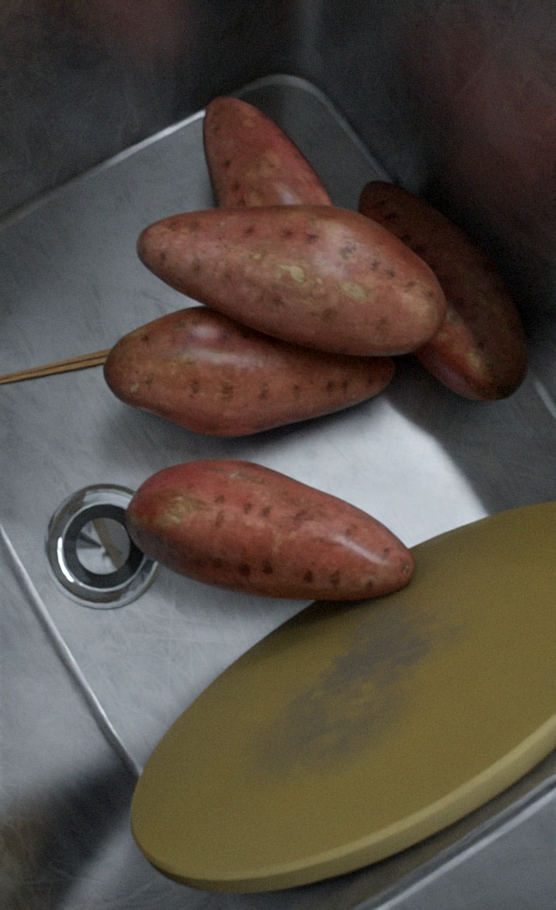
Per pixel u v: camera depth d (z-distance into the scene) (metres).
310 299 0.443
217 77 0.595
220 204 0.537
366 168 0.607
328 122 0.616
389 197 0.542
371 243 0.445
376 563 0.446
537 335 0.536
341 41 0.545
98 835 0.404
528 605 0.342
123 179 0.607
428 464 0.560
